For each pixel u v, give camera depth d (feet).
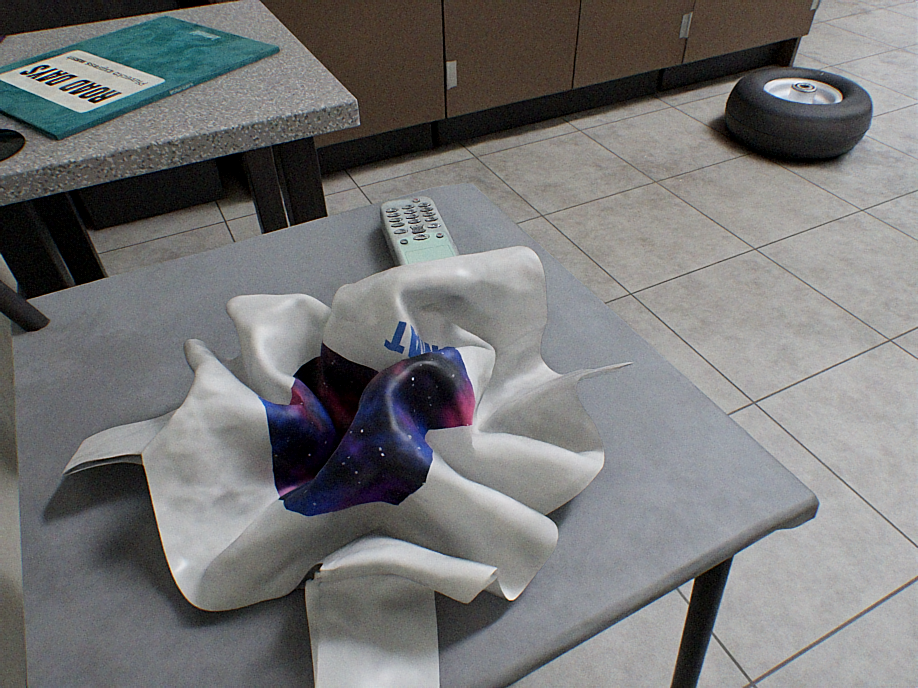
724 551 1.149
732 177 5.036
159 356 1.525
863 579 2.657
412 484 1.001
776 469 1.283
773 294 3.995
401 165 5.268
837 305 3.909
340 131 4.774
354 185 5.047
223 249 1.839
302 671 1.007
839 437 3.187
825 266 4.191
